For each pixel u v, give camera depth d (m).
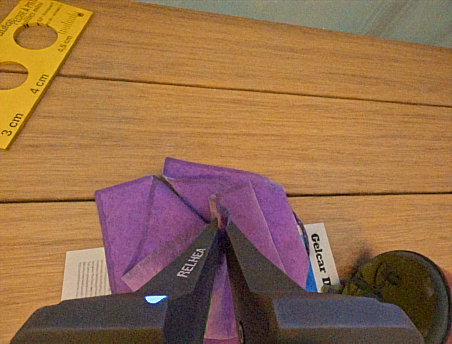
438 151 0.341
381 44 0.416
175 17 0.338
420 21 0.406
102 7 0.318
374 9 0.380
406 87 0.383
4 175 0.216
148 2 0.344
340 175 0.290
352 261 0.250
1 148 0.221
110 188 0.228
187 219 0.213
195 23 0.342
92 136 0.246
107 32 0.303
